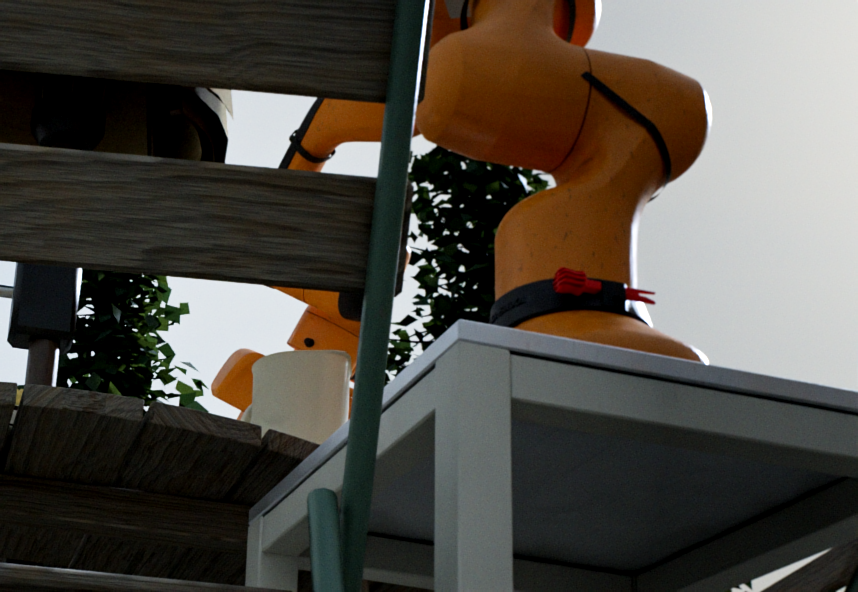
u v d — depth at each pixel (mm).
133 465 1467
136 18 987
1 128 2198
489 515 966
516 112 1300
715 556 1297
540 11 1349
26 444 1443
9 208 998
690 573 1328
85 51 990
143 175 994
